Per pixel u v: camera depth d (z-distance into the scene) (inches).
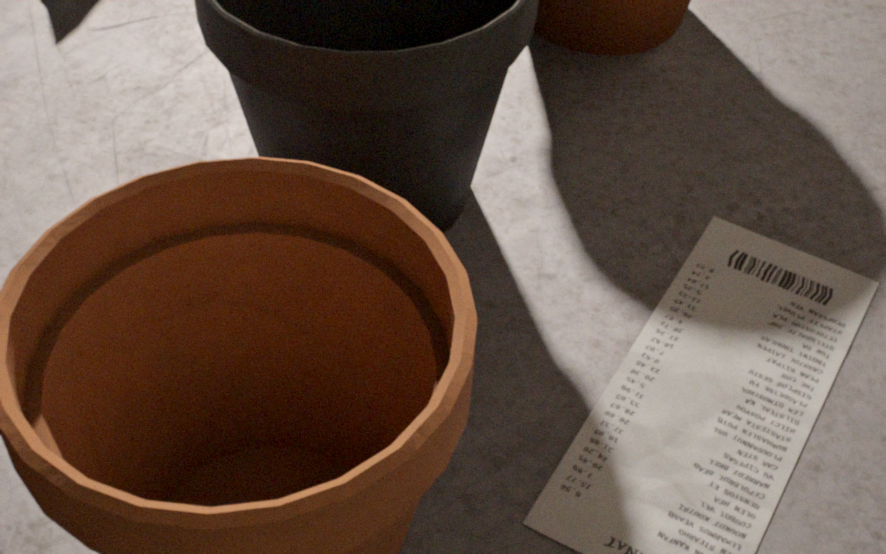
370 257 12.38
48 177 17.75
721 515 14.10
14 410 9.99
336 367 13.37
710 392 15.34
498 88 15.48
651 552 13.74
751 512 14.14
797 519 14.12
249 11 16.45
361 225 12.27
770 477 14.49
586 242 17.16
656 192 17.92
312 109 14.37
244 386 13.73
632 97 19.45
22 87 19.17
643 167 18.29
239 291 12.97
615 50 20.10
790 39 20.67
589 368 15.58
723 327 16.10
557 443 14.76
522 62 20.00
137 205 11.97
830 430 15.02
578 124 18.94
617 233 17.30
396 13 17.56
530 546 13.77
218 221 12.58
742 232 17.34
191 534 9.38
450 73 13.97
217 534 9.37
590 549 13.74
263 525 9.38
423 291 12.04
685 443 14.79
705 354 15.77
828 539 13.95
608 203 17.72
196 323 13.03
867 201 17.92
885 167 18.46
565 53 20.20
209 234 12.54
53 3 20.75
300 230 12.62
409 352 12.21
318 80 13.79
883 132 19.03
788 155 18.58
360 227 12.30
